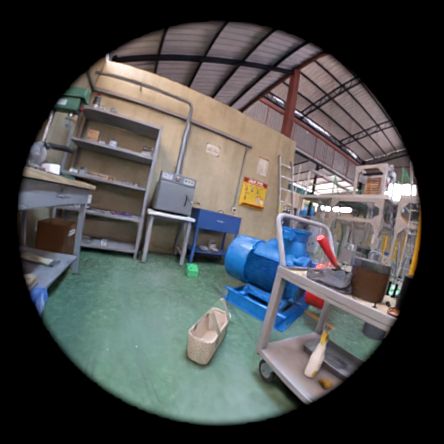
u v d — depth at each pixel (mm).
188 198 2431
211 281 2171
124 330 1006
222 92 5280
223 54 3443
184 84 4414
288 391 776
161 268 2238
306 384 640
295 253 1577
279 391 775
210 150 3067
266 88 5431
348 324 1630
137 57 2822
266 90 5519
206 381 785
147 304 1364
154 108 2576
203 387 745
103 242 2195
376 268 581
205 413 601
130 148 2551
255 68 3920
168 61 3336
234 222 2848
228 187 3300
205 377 809
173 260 2686
